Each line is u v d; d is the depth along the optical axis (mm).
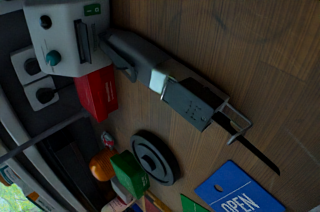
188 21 173
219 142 224
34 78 387
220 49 164
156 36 216
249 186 214
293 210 176
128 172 421
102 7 232
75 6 202
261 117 165
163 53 208
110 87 353
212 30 160
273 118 155
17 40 341
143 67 199
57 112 534
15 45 343
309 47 105
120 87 349
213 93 174
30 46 362
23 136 417
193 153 277
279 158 167
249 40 139
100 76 321
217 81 185
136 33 240
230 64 164
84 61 262
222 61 169
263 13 119
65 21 207
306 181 150
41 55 249
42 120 501
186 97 177
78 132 644
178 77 181
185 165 311
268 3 112
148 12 205
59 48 238
